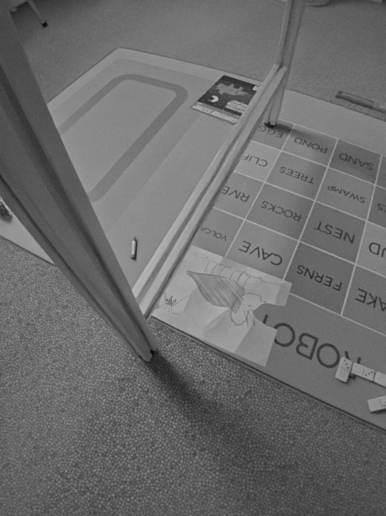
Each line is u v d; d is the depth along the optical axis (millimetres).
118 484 534
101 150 957
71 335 675
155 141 973
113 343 666
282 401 604
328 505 508
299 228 802
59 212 203
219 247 777
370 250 767
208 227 808
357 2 1624
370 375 611
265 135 982
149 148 958
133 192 870
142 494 526
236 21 1422
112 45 1313
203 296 712
